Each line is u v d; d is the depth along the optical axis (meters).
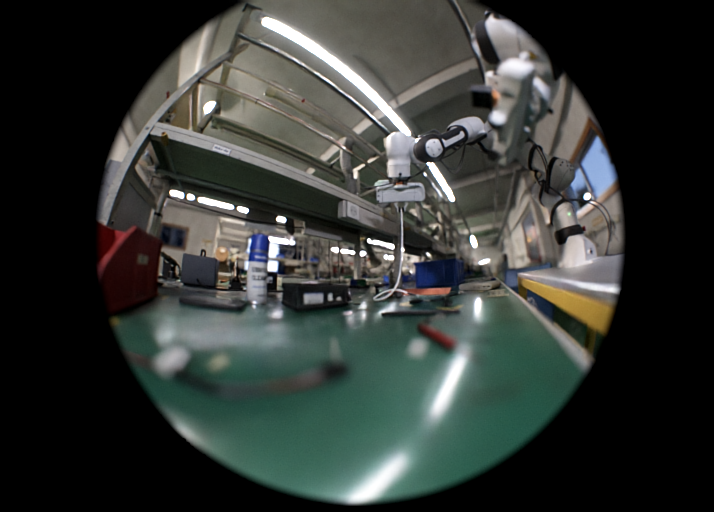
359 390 0.079
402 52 1.093
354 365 0.114
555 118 0.736
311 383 0.079
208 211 4.516
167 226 3.202
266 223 0.854
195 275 0.416
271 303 0.372
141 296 0.096
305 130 2.419
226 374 0.066
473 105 0.191
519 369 0.056
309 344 0.155
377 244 12.162
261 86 1.396
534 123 1.305
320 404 0.062
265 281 0.367
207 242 4.390
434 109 1.919
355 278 1.286
